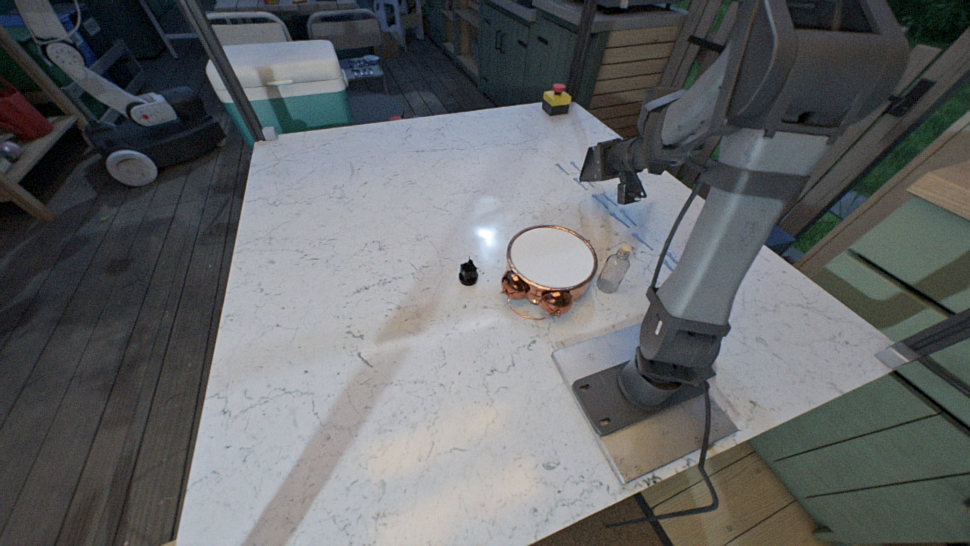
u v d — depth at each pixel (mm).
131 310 1393
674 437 419
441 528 364
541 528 366
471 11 3088
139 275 1520
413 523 366
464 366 491
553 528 366
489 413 447
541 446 421
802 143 254
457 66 3494
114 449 1049
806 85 237
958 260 566
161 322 1359
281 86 993
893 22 236
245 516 367
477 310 559
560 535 928
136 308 1401
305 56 1013
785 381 489
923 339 487
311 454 409
